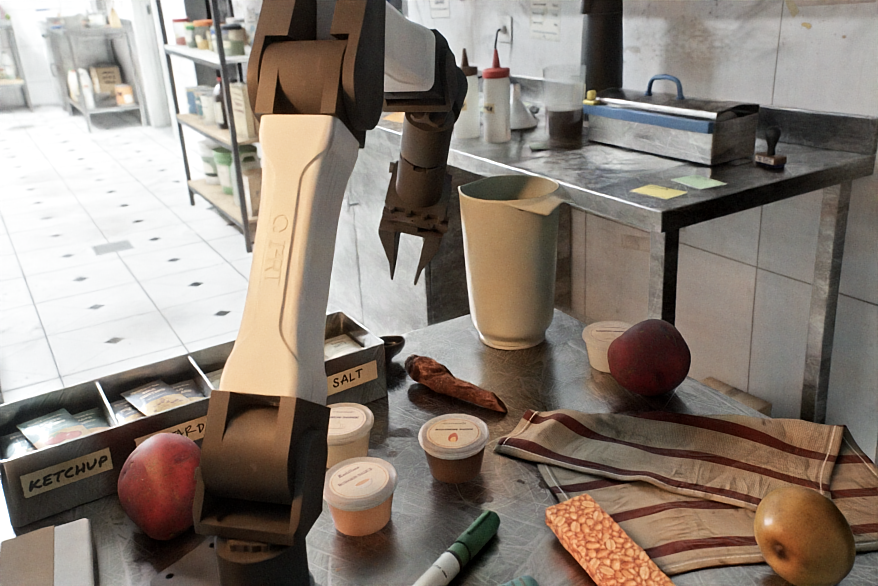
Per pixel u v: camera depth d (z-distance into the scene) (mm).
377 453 808
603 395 888
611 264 2549
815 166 1703
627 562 621
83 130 8313
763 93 1962
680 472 748
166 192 5842
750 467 751
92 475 764
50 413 830
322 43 629
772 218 2006
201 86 5225
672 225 1516
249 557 567
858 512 693
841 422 1964
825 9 1799
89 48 9100
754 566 640
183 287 4049
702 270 2230
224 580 578
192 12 6354
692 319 2298
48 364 3330
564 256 2691
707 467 753
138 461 703
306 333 592
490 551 667
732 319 2175
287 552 574
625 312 2537
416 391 920
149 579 667
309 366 591
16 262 4549
